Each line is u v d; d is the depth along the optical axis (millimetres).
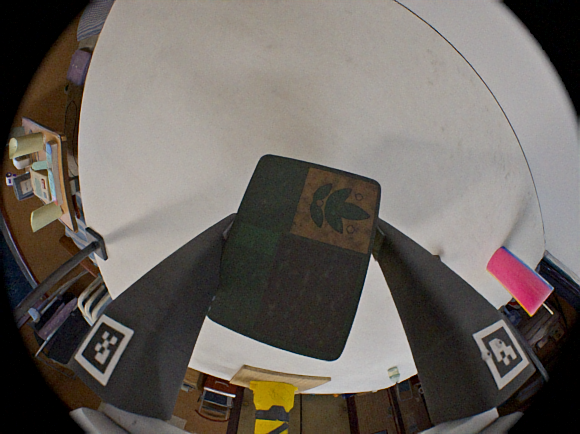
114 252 228
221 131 151
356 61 119
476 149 144
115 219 196
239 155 162
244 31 105
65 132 456
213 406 1180
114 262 241
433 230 196
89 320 326
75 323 615
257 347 334
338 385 525
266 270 69
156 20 81
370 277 229
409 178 167
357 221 73
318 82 131
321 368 400
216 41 108
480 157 147
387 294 247
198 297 51
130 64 103
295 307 64
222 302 66
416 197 177
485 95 110
